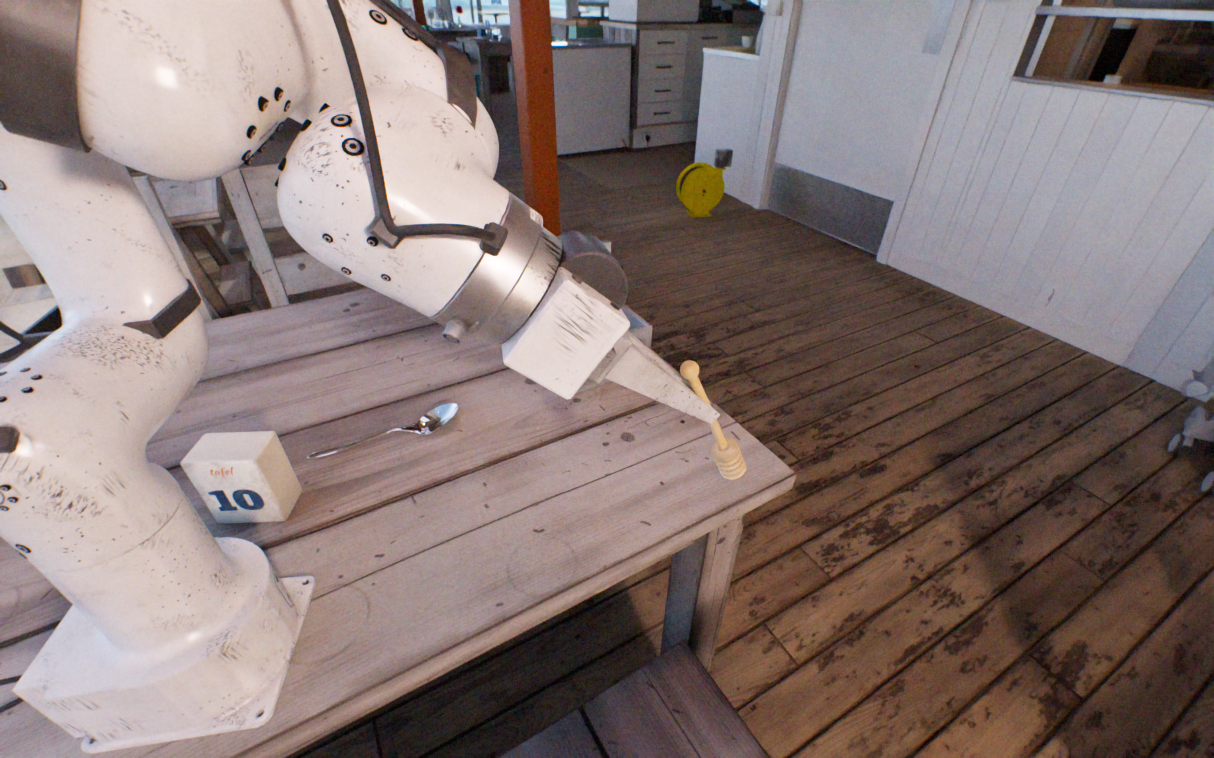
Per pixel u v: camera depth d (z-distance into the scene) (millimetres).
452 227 209
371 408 725
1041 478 1685
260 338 860
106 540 323
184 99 196
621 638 1249
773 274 2878
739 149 3774
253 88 216
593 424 705
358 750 1057
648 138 5061
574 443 675
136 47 185
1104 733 1104
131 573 342
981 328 2443
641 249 3127
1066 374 2155
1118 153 2037
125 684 364
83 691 360
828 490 1631
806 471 1695
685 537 578
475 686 1158
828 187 3234
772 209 3674
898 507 1581
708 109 3933
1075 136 2134
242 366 797
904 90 2688
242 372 789
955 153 2539
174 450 653
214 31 200
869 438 1826
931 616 1306
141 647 374
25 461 282
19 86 178
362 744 1065
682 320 2458
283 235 3210
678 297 2644
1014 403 1996
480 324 265
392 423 699
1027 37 2173
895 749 1074
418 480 619
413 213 229
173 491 362
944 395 2029
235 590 417
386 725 1094
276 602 437
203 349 399
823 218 3328
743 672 1191
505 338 278
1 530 299
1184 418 1940
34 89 180
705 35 4827
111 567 332
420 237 234
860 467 1714
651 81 4795
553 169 2289
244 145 223
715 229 3411
